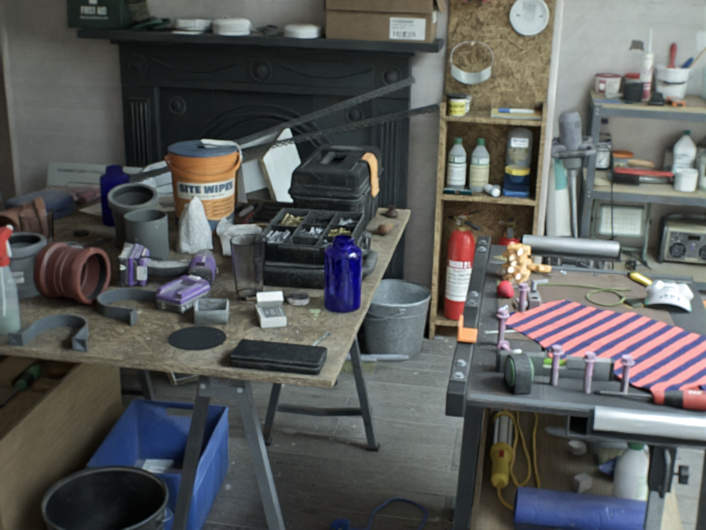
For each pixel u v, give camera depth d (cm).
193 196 262.0
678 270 451.7
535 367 189.3
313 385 190.5
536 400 179.7
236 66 383.2
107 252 258.9
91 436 280.6
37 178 423.2
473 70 372.3
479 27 366.6
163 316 218.2
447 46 371.1
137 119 398.1
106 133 410.2
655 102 422.5
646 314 220.3
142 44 384.1
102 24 378.8
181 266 236.6
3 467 231.5
